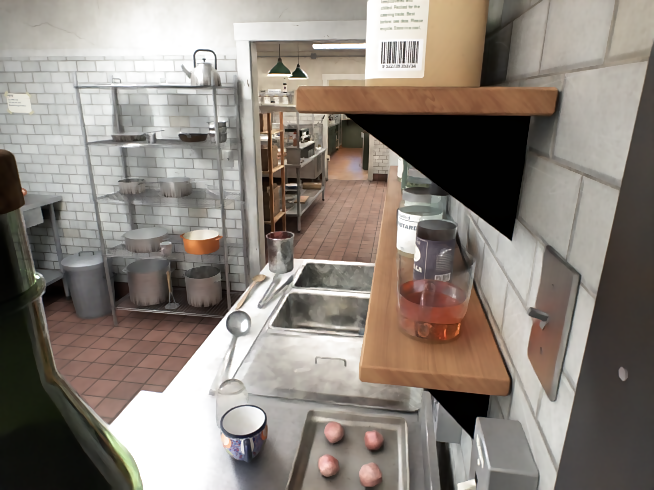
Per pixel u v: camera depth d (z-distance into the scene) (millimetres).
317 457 952
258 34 2885
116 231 3547
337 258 4717
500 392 478
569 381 332
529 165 462
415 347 532
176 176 3316
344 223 6045
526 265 453
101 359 2871
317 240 5312
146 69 3096
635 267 244
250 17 2881
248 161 3170
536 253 424
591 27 328
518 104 386
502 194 488
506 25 602
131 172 3363
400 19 525
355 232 5641
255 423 1001
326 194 7869
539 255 415
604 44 305
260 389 1207
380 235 971
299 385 1220
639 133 247
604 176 294
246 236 3381
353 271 2134
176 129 3200
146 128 3233
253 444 915
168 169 3308
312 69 8717
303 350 1389
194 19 2940
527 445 413
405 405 1149
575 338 326
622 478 245
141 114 3206
